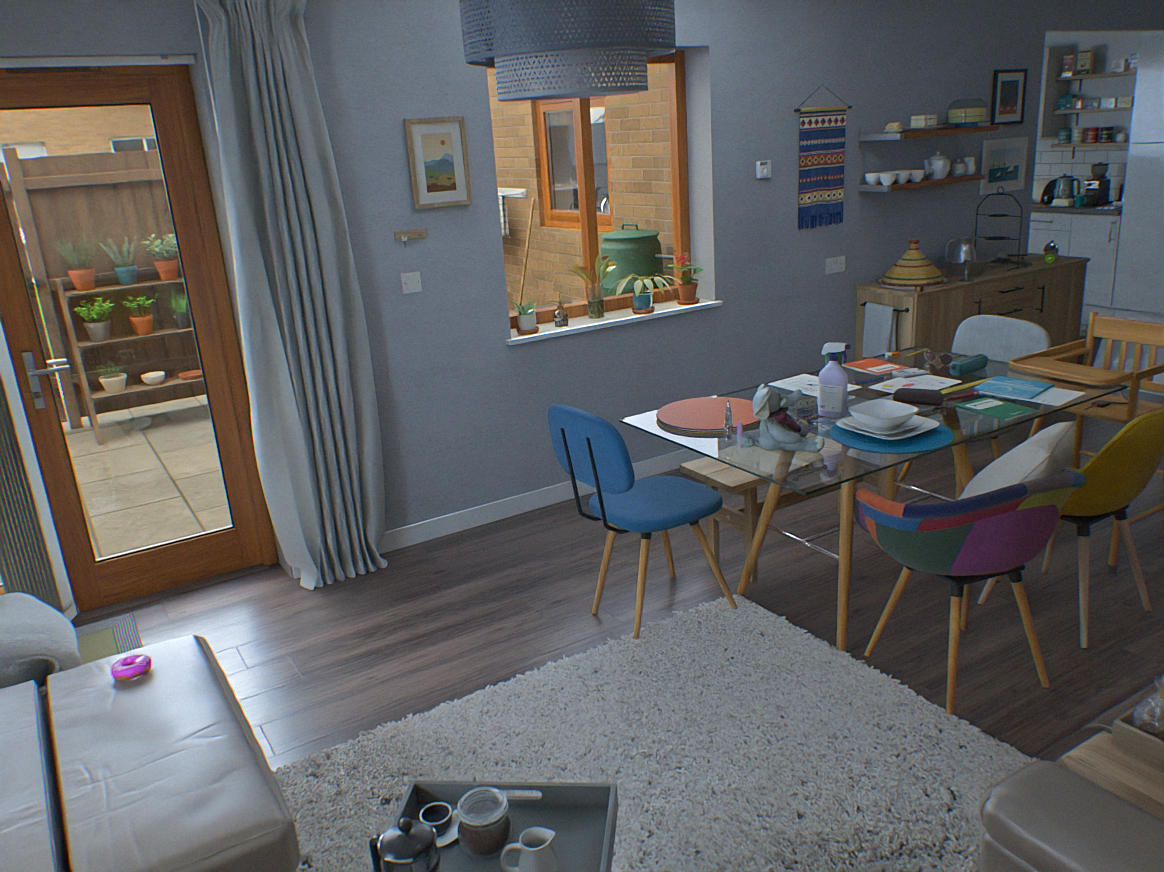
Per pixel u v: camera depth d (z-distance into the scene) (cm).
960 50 549.3
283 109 347.8
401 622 364.2
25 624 277.6
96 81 345.4
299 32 348.5
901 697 294.5
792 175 503.8
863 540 408.6
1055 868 158.9
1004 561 274.5
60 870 191.7
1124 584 358.2
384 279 397.9
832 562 390.5
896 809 247.6
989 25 557.4
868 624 341.7
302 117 351.0
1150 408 375.5
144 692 247.7
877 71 518.7
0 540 347.9
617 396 476.6
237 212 343.6
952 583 284.3
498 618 362.6
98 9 322.3
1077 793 167.2
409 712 306.7
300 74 351.5
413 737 289.2
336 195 370.7
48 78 336.3
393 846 158.7
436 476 432.7
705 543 346.4
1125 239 732.1
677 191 492.5
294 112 349.8
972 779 256.6
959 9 541.1
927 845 235.8
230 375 393.5
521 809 193.5
